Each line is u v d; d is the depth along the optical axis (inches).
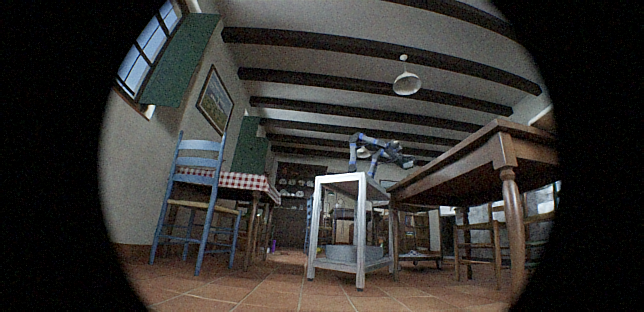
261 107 135.81
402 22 78.26
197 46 57.61
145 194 51.94
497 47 80.69
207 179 51.73
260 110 148.49
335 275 64.66
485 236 105.93
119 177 42.08
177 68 53.94
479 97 115.09
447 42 83.97
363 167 232.21
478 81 103.22
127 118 42.95
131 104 43.50
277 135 181.87
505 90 105.66
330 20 80.53
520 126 26.74
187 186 71.88
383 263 61.67
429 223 207.89
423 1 64.40
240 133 123.62
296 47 88.85
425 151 189.97
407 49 88.10
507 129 26.89
